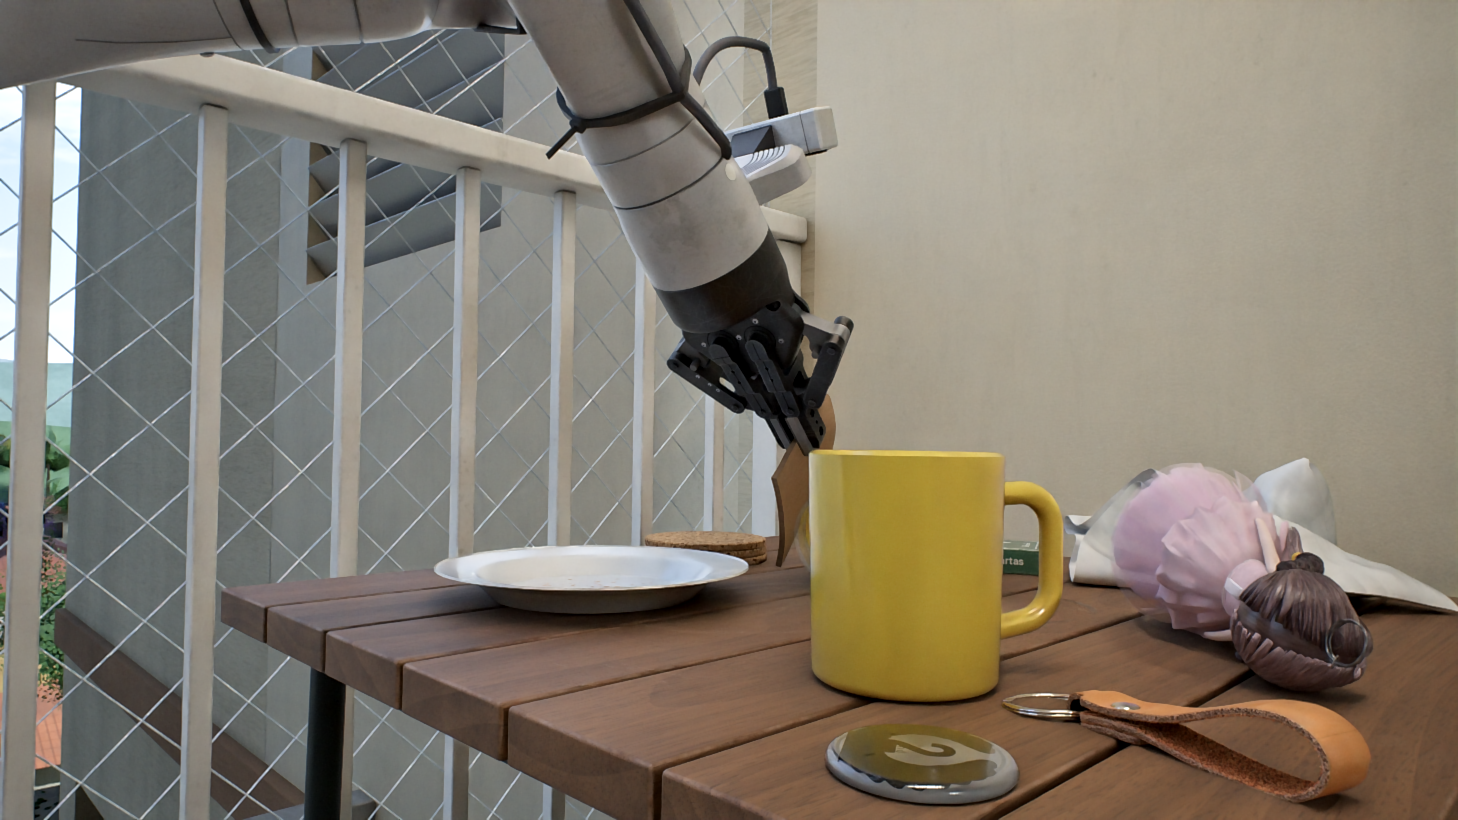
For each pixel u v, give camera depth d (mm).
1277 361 712
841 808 242
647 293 918
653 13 417
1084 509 818
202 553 634
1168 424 769
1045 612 386
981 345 896
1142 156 790
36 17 366
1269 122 720
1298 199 704
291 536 2225
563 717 318
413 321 1784
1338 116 687
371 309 1926
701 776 264
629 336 1296
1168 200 773
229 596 562
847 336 526
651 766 274
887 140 984
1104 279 811
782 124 558
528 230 1494
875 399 986
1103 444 808
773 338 534
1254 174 727
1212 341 746
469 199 780
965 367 908
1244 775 269
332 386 2066
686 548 701
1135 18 797
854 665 345
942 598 337
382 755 1832
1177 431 763
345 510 704
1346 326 680
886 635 339
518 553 619
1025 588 618
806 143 554
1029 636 463
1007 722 319
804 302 528
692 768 270
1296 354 703
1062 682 374
